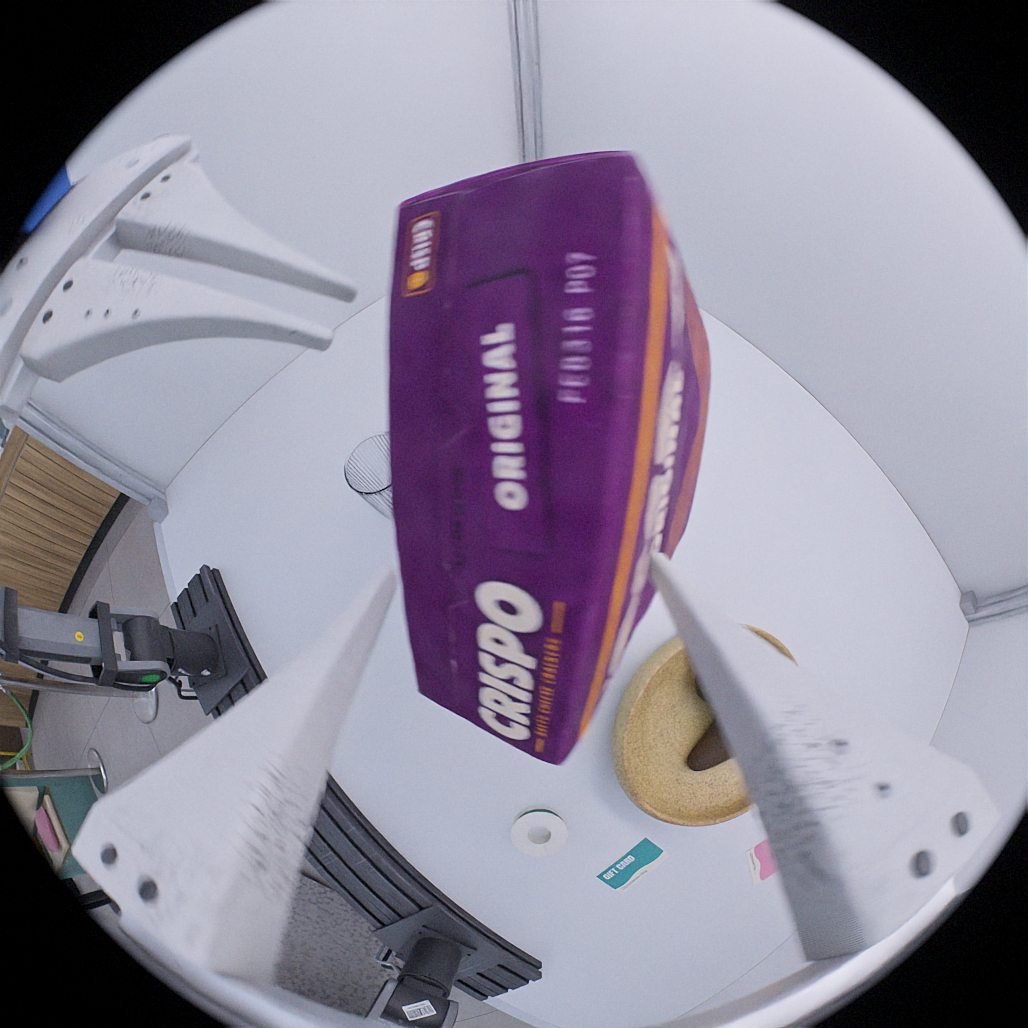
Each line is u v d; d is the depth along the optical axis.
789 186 0.279
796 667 0.052
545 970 0.244
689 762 0.335
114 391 0.331
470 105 0.379
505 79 0.346
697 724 0.368
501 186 0.052
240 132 0.195
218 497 0.525
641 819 0.339
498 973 0.221
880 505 0.454
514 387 0.066
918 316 0.249
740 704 0.052
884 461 0.462
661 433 0.068
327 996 0.253
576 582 0.073
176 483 0.549
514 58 0.296
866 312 0.331
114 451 0.390
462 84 0.325
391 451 0.089
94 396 0.297
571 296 0.055
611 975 0.229
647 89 0.275
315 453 0.537
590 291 0.053
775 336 0.524
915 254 0.189
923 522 0.427
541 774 0.370
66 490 0.935
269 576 0.470
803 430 0.511
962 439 0.276
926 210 0.124
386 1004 0.113
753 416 0.522
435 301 0.069
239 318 0.071
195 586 0.427
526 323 0.061
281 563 0.476
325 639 0.071
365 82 0.240
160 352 0.373
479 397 0.071
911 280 0.223
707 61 0.166
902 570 0.410
